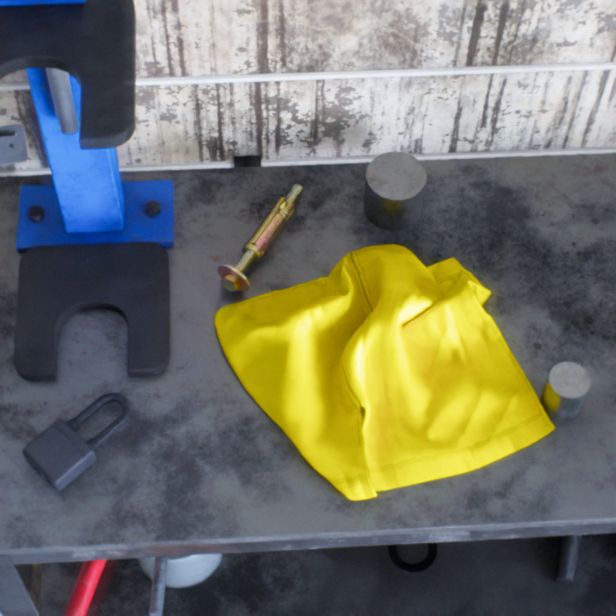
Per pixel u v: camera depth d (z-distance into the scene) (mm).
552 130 1431
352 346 1250
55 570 1569
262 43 1283
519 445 1246
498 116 1405
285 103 1364
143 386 1272
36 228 1352
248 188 1396
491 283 1341
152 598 1396
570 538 1581
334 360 1285
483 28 1285
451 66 1330
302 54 1301
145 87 1328
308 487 1222
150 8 1233
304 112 1378
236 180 1401
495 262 1355
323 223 1375
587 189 1405
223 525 1201
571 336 1311
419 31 1283
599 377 1288
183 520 1203
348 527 1203
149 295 1309
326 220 1377
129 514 1204
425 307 1281
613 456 1245
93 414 1256
